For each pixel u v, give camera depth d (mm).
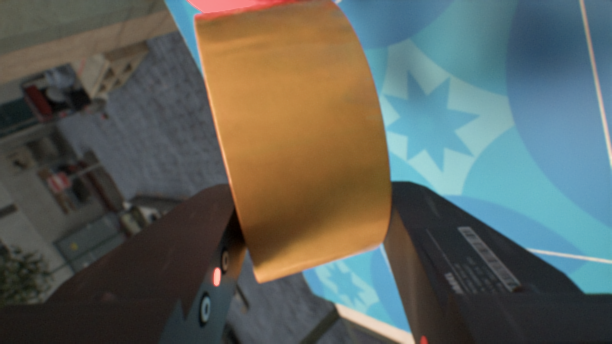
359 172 114
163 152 3676
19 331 65
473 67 226
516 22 197
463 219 113
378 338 1791
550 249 251
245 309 4321
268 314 3872
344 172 113
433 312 83
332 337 2834
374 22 261
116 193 7733
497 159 246
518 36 200
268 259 122
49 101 5138
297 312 3144
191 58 2193
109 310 69
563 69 193
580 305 69
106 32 544
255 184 106
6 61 480
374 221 126
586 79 188
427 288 87
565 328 64
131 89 3387
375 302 466
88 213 10786
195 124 2674
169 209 3987
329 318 1966
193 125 2731
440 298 80
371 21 263
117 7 476
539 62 199
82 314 68
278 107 107
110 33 556
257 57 110
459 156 266
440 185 293
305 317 3060
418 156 294
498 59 214
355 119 111
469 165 264
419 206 121
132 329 65
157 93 2931
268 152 106
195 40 464
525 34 197
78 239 10128
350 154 112
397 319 448
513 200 252
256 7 133
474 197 275
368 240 134
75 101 4239
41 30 434
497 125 234
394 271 124
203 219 114
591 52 181
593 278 239
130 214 5044
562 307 68
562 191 225
